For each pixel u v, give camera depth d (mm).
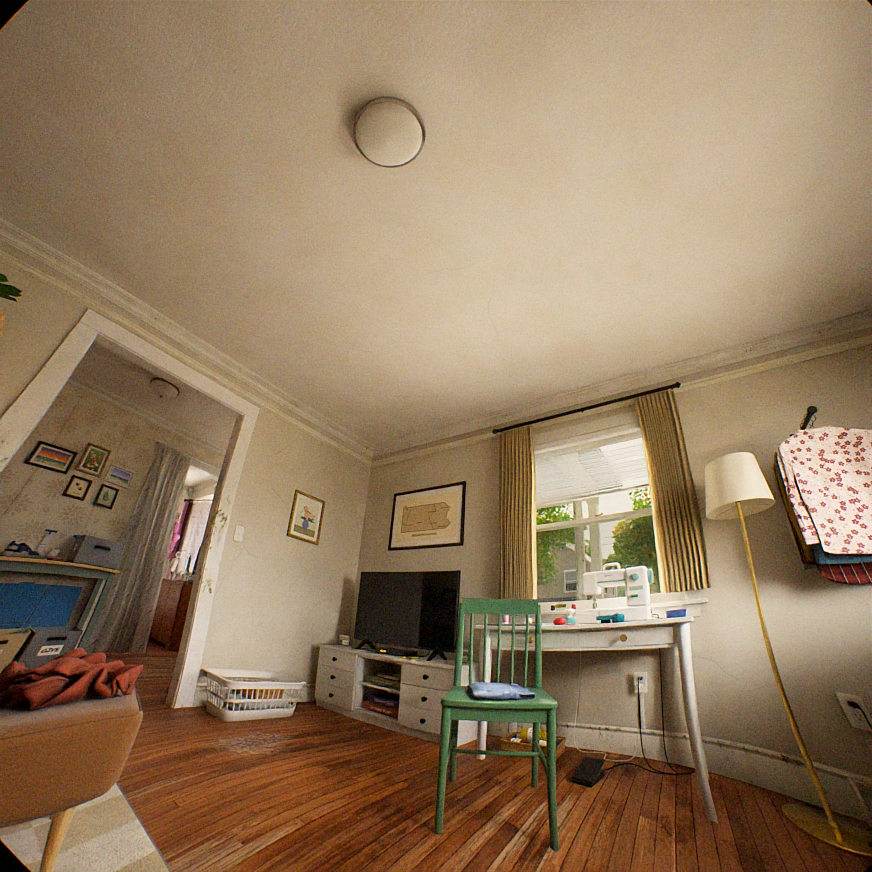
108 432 3234
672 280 1882
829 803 1310
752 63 1050
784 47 1021
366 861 890
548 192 1543
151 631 3966
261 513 2790
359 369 2835
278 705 2111
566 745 1892
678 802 1254
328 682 2541
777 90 1100
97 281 1985
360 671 2489
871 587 1475
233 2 1001
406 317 2340
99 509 3033
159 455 3643
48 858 772
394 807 1155
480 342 2506
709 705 1621
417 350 2614
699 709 1637
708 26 989
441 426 3523
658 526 2154
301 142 1365
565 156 1379
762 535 1808
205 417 3637
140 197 1548
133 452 3418
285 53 1091
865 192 1349
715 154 1274
